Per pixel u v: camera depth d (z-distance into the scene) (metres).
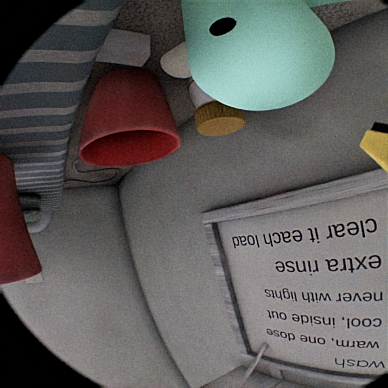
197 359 0.481
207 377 0.465
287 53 0.058
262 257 0.281
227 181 0.331
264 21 0.056
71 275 0.538
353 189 0.185
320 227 0.222
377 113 0.176
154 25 0.142
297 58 0.058
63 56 0.053
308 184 0.241
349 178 0.187
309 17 0.055
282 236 0.258
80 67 0.065
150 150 0.261
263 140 0.280
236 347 0.350
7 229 0.085
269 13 0.055
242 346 0.306
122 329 0.577
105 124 0.164
